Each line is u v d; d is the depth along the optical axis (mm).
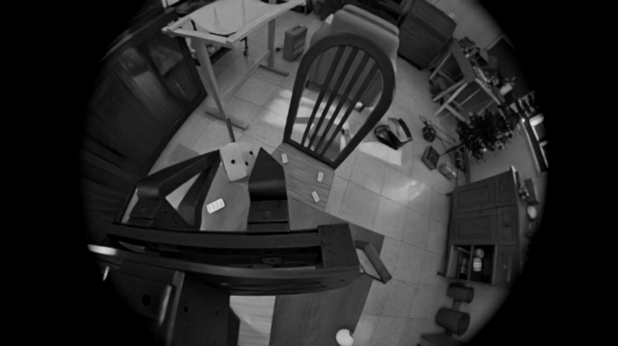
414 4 1616
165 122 1000
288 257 81
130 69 561
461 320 902
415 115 1894
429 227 1366
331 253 61
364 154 1478
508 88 1187
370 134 1582
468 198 1221
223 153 124
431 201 1477
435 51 2000
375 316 990
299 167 784
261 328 311
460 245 1124
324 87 496
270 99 1471
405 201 1403
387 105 453
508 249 684
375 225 1260
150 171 1005
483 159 1531
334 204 1251
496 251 775
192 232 65
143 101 739
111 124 581
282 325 334
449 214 1479
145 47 579
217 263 75
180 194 394
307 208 463
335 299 386
